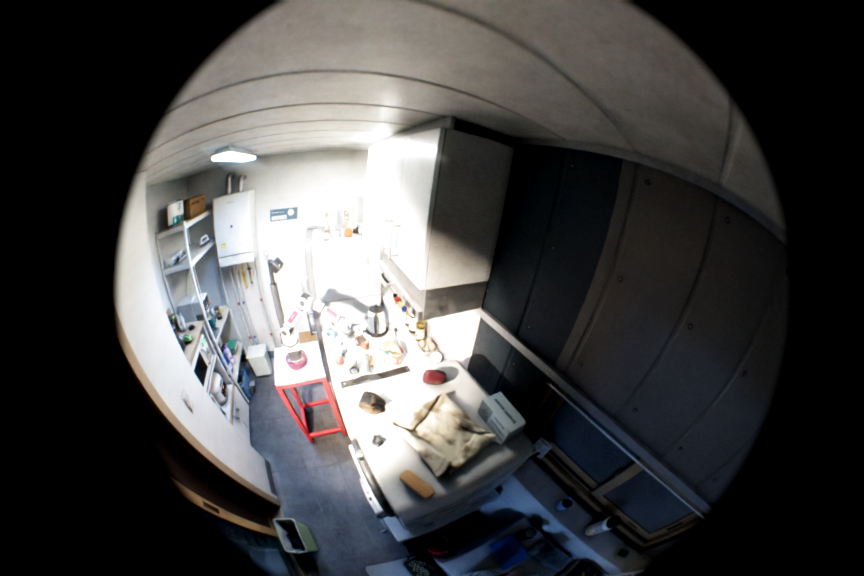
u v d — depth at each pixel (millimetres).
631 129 284
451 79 309
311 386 2113
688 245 347
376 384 734
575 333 685
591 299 625
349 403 639
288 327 1207
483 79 292
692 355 347
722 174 173
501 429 590
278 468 1159
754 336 167
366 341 1723
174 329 633
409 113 587
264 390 1825
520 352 906
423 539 984
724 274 260
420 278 828
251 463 849
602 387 600
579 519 538
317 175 1787
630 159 429
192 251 1030
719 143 105
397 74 294
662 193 380
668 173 347
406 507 383
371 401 627
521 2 72
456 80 312
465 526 1185
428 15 111
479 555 518
